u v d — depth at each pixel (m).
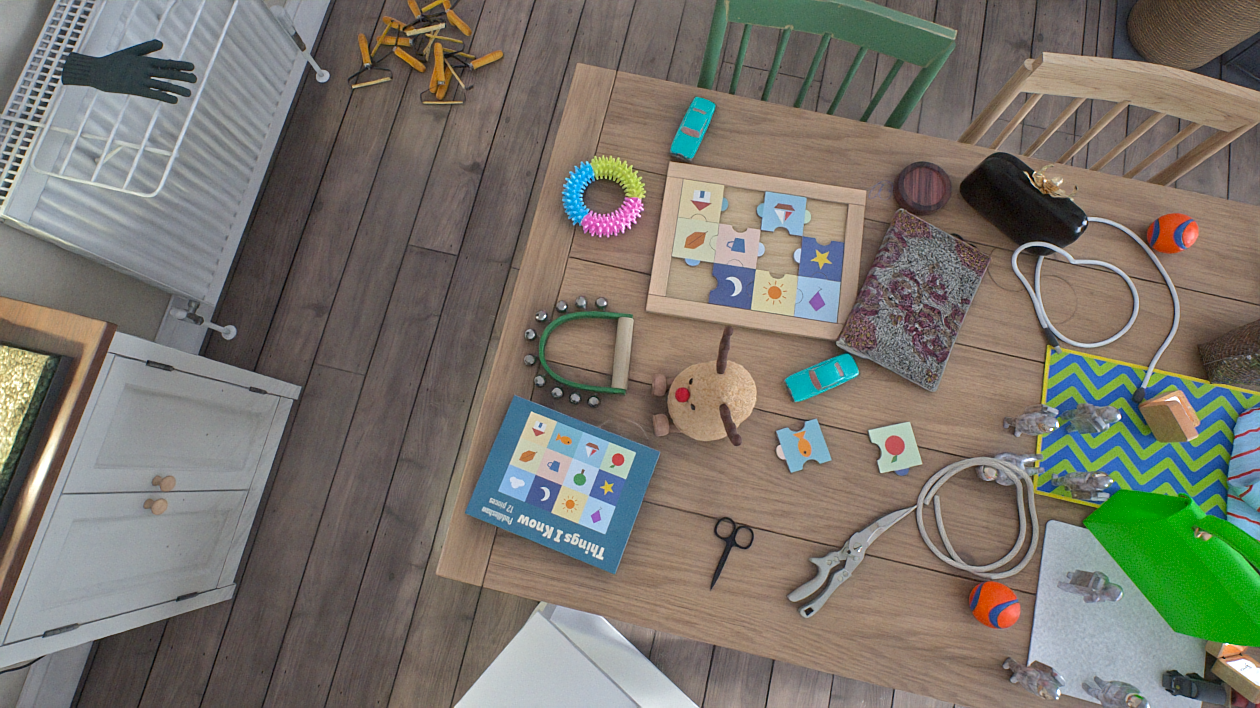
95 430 1.121
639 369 1.030
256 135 1.683
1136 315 1.037
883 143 1.107
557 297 1.057
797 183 1.080
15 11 1.149
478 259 1.857
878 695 1.620
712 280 1.053
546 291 1.056
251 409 1.573
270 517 1.714
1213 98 1.001
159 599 1.389
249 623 1.660
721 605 0.958
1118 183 1.091
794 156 1.103
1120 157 1.914
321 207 1.891
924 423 1.011
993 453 1.001
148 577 1.351
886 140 1.108
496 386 1.025
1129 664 0.935
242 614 1.665
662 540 0.977
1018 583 0.962
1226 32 1.769
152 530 1.325
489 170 1.912
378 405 1.773
